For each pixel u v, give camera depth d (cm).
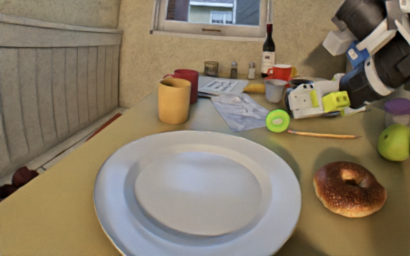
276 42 100.1
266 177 16.3
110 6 92.4
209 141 25.8
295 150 23.6
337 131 27.3
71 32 55.3
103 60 78.3
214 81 70.8
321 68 96.5
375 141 19.2
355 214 6.5
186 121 35.7
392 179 9.1
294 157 21.5
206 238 7.1
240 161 21.0
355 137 22.7
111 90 83.1
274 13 103.7
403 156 10.6
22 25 32.1
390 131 14.7
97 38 73.2
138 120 32.1
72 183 9.5
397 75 11.8
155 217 8.9
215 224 8.9
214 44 99.7
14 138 19.8
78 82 57.3
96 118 64.9
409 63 10.2
